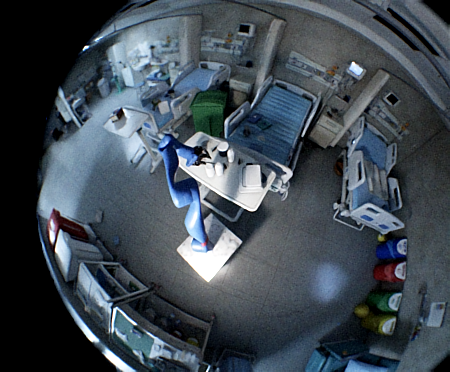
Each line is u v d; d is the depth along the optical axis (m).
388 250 1.944
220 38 1.594
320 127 2.487
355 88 1.935
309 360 0.987
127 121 0.985
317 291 1.676
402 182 2.527
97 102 1.646
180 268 1.341
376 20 0.425
